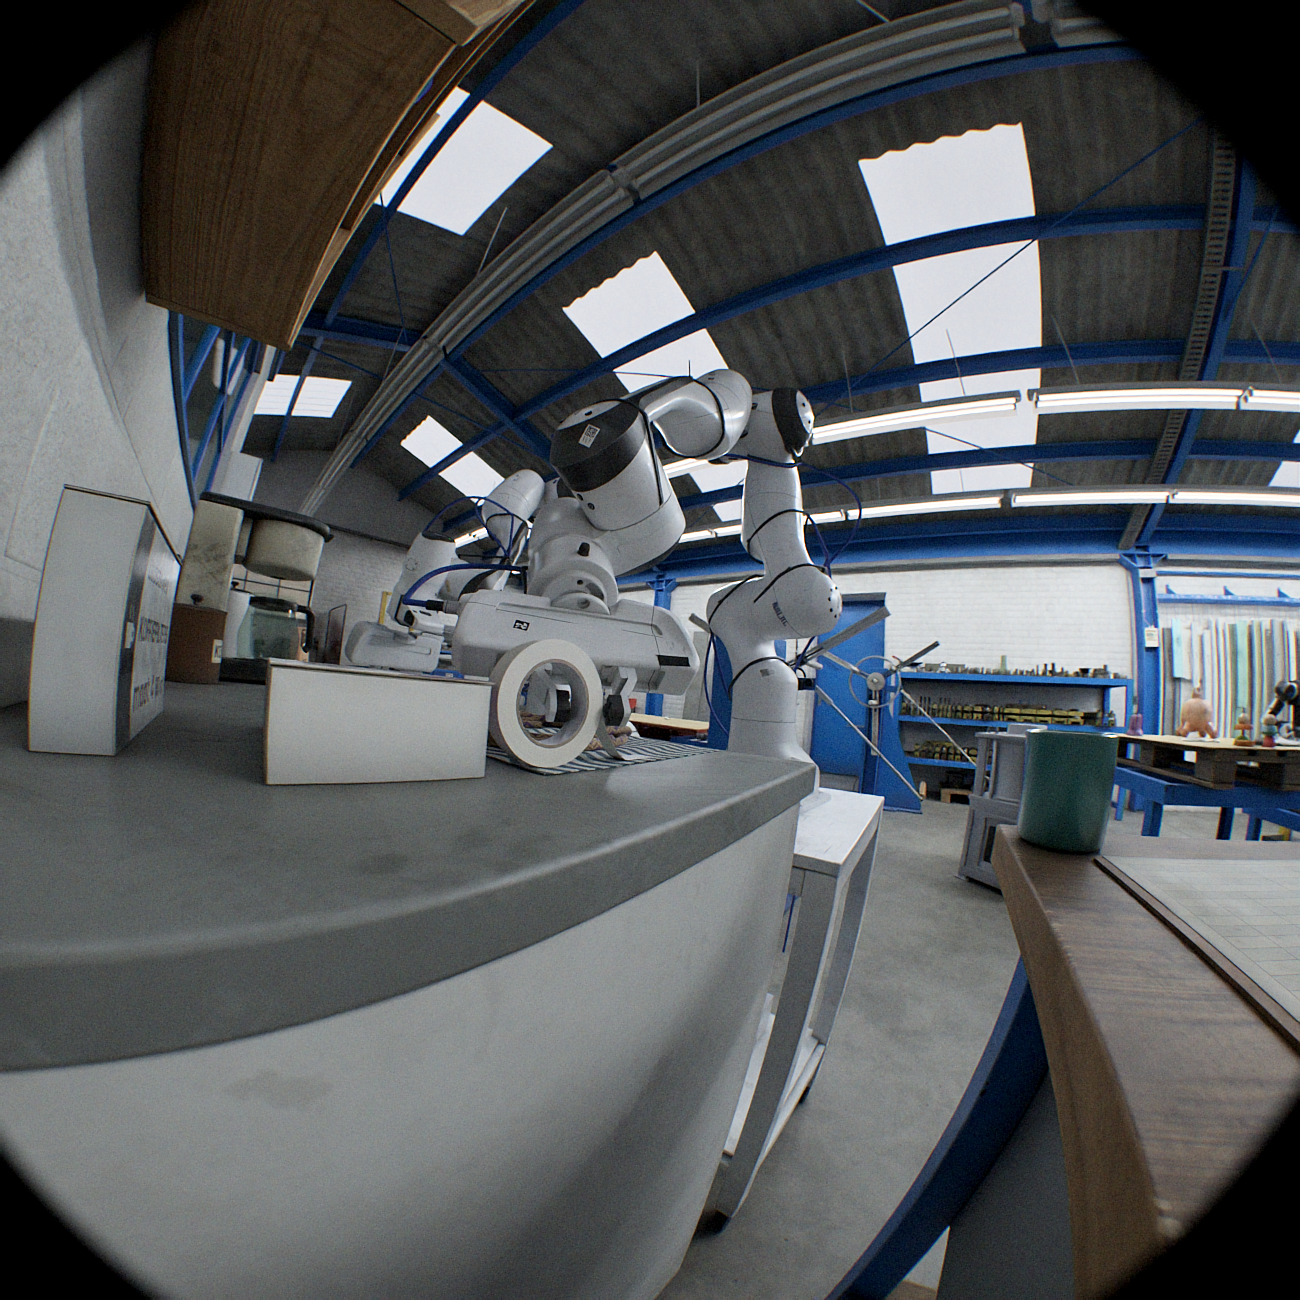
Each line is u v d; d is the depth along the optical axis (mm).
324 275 308
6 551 117
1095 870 180
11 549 122
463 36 78
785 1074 386
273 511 612
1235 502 1491
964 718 3495
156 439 382
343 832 119
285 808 126
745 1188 366
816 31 724
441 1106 87
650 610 376
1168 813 2288
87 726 108
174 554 211
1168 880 133
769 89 669
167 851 72
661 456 4622
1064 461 2500
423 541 709
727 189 1859
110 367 184
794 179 1653
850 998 1028
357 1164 62
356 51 71
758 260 2284
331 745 166
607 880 145
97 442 212
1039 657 3513
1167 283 966
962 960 1122
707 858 211
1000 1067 195
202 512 511
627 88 1180
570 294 2930
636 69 1068
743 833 241
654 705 6634
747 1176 371
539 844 139
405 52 79
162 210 114
